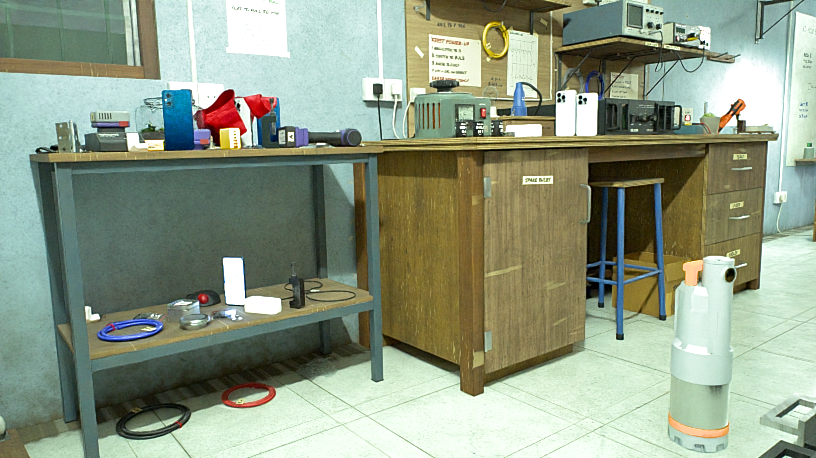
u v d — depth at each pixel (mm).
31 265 1757
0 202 1696
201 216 2052
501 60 2847
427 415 1806
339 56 2326
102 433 1737
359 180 2339
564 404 1860
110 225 1878
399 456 1570
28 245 1748
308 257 2324
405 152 2163
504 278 1957
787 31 4852
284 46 2180
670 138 2442
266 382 2090
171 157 1560
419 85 2557
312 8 2236
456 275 2008
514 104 2363
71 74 1794
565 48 3005
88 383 1503
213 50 2025
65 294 1819
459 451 1589
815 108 5354
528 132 1984
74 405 1818
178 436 1709
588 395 1922
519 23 2899
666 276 2702
